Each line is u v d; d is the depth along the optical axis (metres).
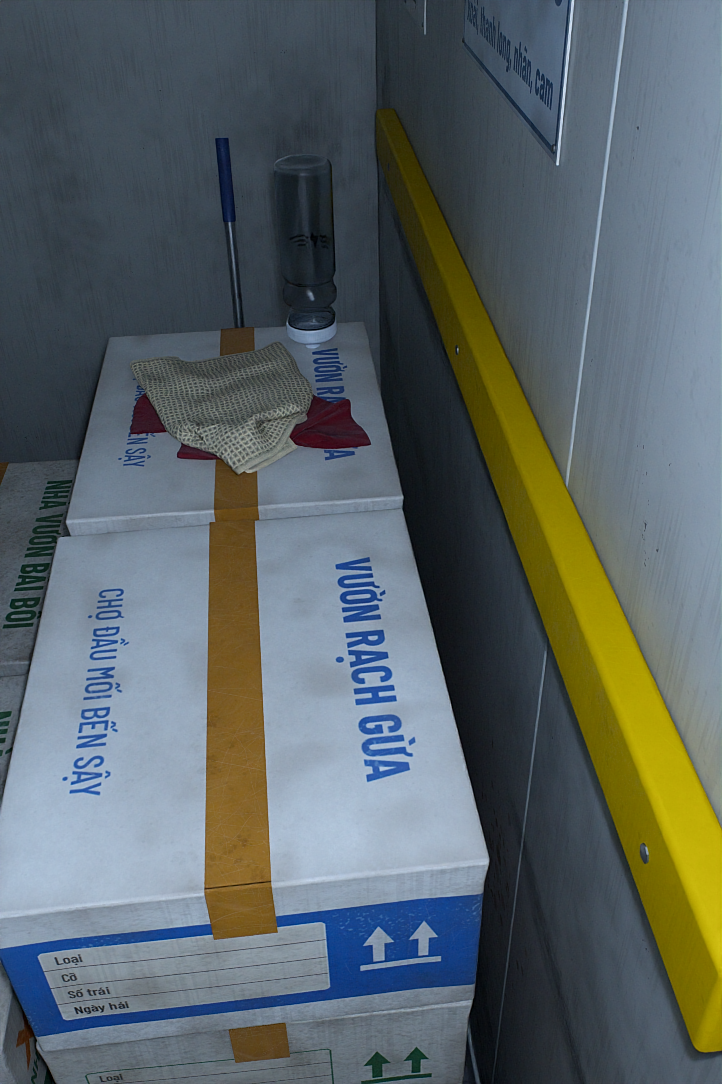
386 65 1.830
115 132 2.009
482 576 1.246
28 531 1.400
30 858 0.741
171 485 1.126
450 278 1.153
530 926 1.114
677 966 0.546
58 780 0.798
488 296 1.081
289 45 1.942
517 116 0.883
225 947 0.760
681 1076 0.656
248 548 1.030
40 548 1.368
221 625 0.938
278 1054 0.873
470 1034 1.673
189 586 0.985
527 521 0.824
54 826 0.763
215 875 0.725
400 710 0.849
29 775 0.802
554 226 0.803
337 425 1.216
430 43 1.331
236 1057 0.869
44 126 1.990
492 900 1.358
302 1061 0.886
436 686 0.870
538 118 0.815
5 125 1.982
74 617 0.952
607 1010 0.823
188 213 2.121
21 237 2.119
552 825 0.970
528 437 0.876
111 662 0.903
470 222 1.150
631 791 0.603
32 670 0.897
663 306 0.586
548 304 0.839
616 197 0.652
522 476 0.833
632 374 0.648
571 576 0.724
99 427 1.230
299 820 0.762
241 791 0.784
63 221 2.107
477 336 1.034
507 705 1.149
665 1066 0.687
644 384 0.627
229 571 1.001
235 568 1.005
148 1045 0.845
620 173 0.641
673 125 0.551
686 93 0.531
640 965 0.726
